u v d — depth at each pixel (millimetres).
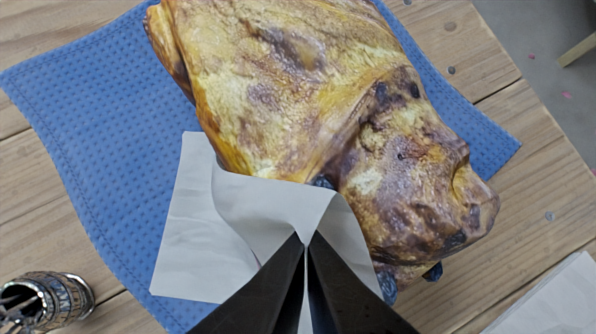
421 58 325
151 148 288
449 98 319
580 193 312
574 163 318
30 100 287
